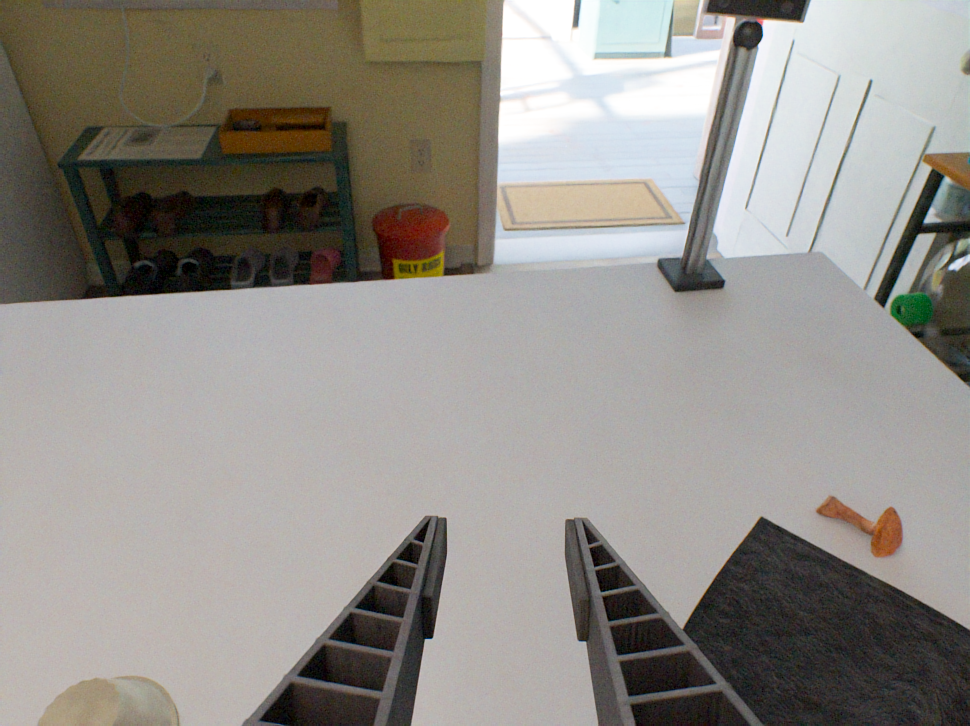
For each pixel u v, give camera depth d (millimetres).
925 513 558
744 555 516
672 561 515
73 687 388
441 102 2240
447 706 428
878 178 1855
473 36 2024
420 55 2034
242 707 425
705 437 618
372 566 505
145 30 1999
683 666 110
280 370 675
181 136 2071
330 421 621
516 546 522
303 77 2135
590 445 607
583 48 4927
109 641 456
